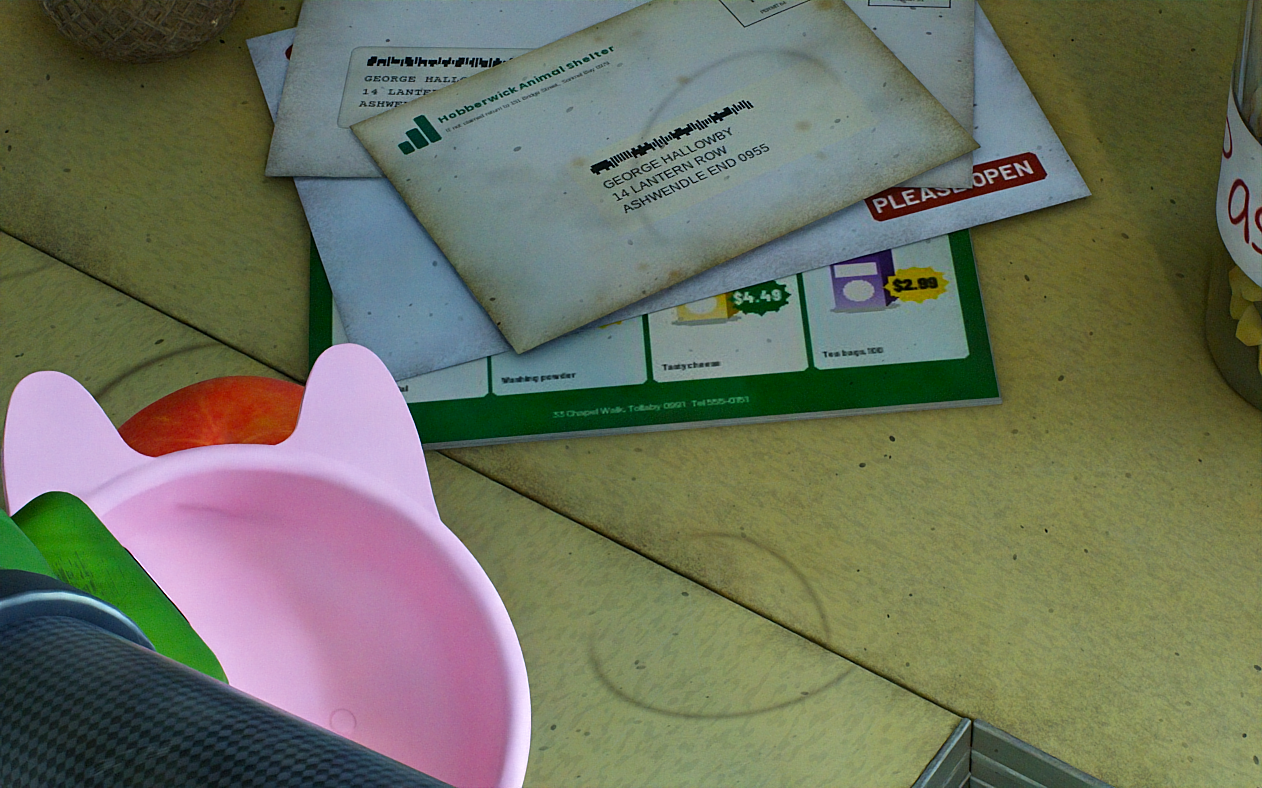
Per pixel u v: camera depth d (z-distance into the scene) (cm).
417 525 69.8
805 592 85.3
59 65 101.6
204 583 71.2
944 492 87.4
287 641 71.1
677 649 84.3
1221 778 80.5
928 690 82.9
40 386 68.6
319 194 96.3
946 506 87.1
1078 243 93.6
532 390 90.5
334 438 70.1
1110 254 93.2
